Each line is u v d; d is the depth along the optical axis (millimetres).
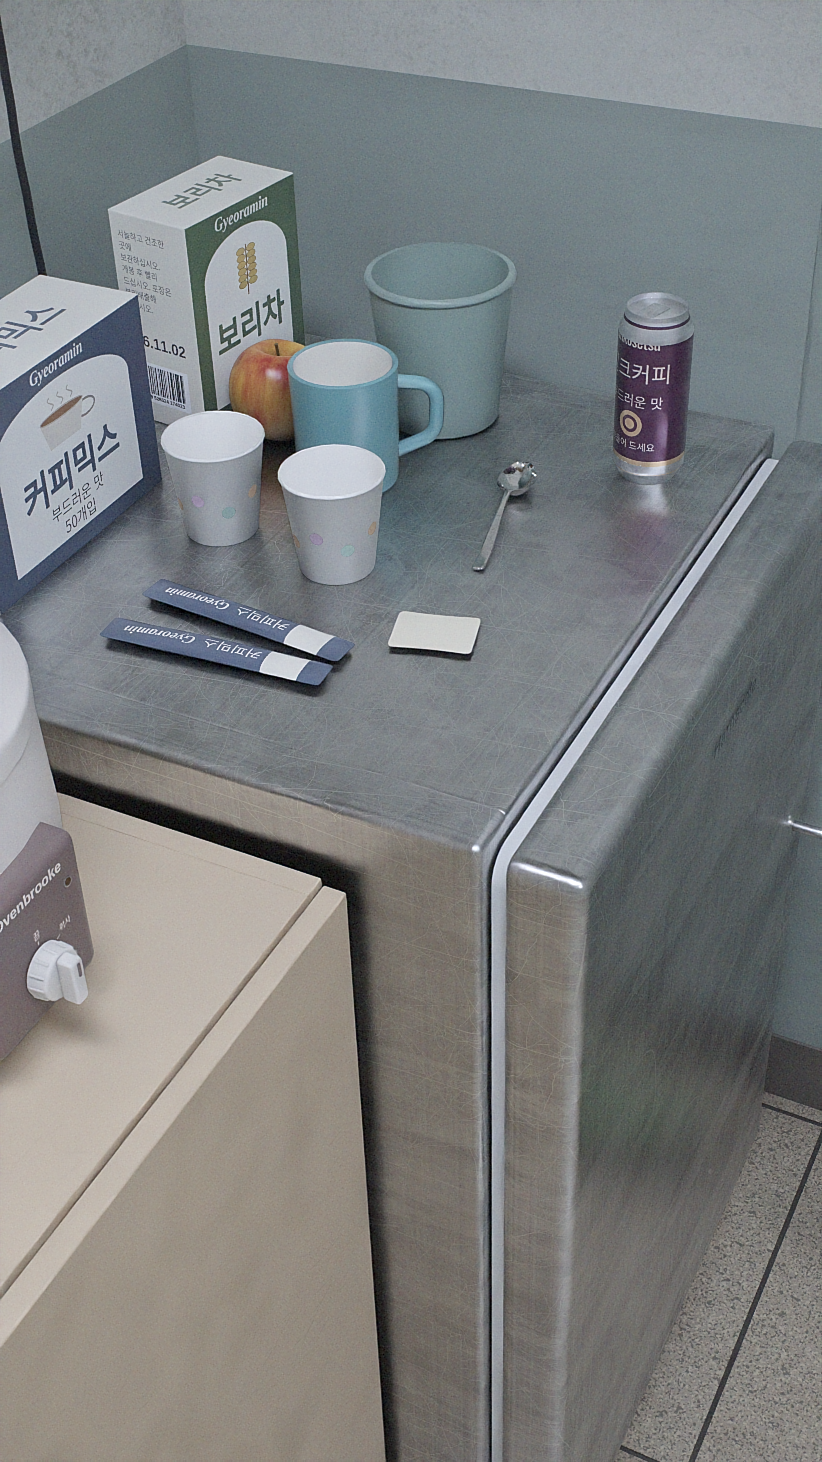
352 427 1259
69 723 1099
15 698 880
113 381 1242
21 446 1166
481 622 1172
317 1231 1149
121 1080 932
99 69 1431
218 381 1372
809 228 1370
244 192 1333
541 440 1366
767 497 1296
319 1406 1244
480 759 1057
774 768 1388
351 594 1203
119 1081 932
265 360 1324
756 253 1401
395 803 1027
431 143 1476
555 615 1176
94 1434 926
